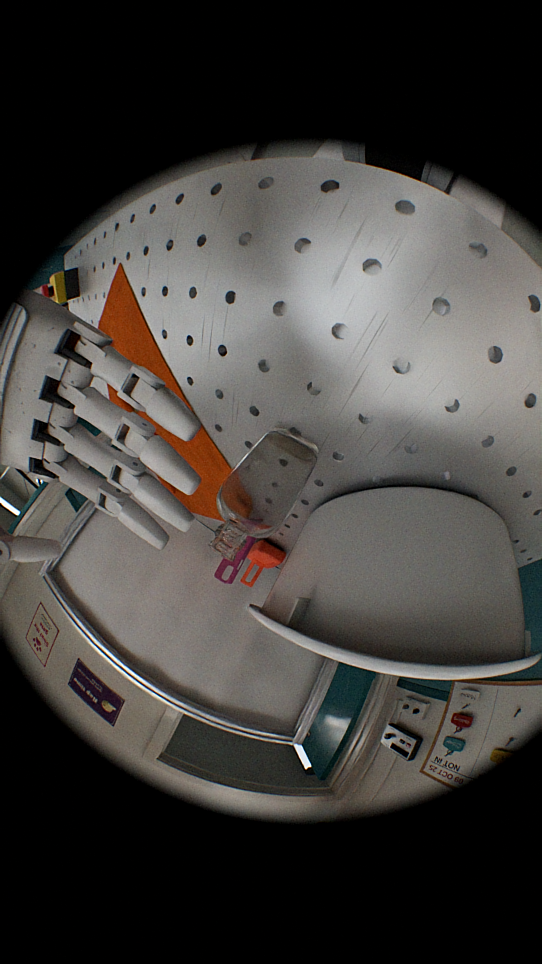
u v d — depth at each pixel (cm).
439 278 5.2
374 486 19.9
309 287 8.5
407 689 49.3
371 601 10.6
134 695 23.9
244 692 36.4
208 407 20.3
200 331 13.0
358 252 5.8
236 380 16.3
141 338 14.4
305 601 12.8
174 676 30.8
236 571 31.6
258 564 52.3
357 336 10.3
